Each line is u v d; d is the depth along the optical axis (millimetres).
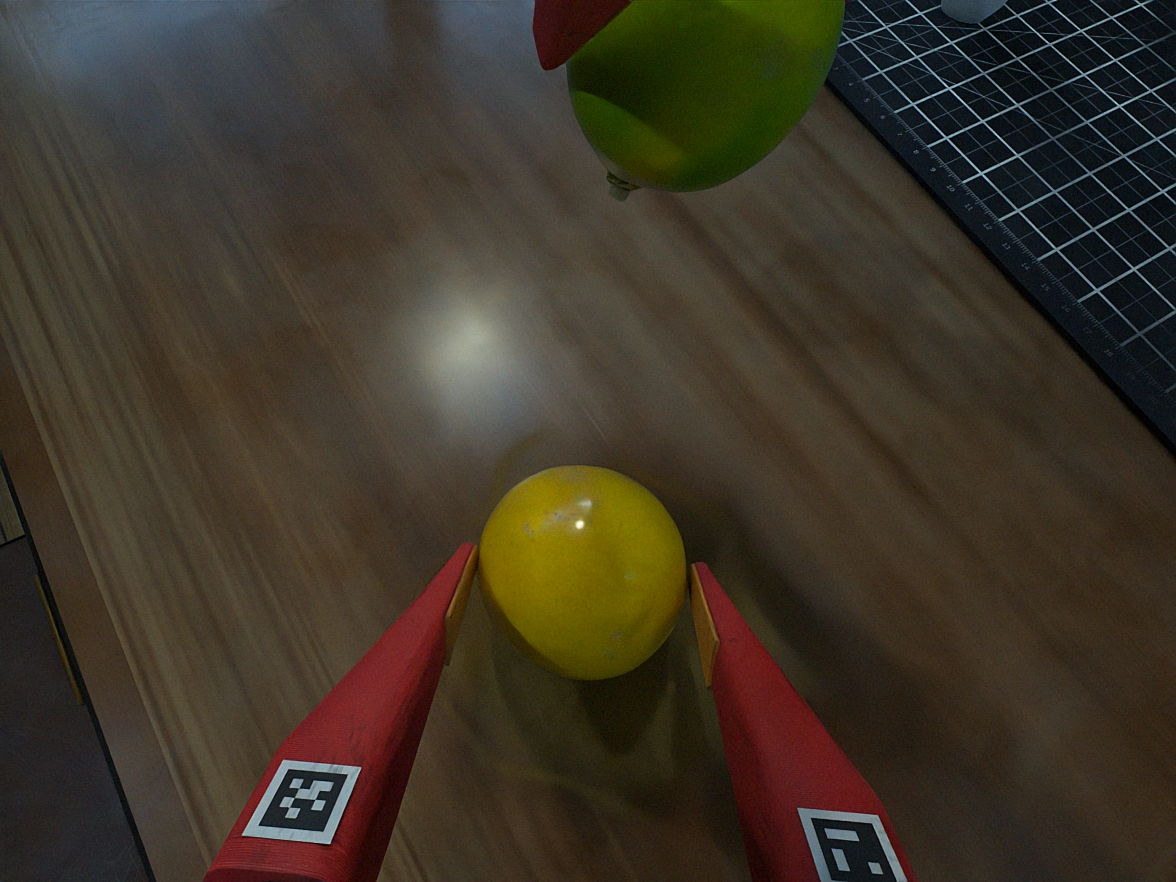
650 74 114
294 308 258
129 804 192
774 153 305
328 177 284
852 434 253
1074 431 259
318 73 306
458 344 257
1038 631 228
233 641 211
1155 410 261
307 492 231
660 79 114
